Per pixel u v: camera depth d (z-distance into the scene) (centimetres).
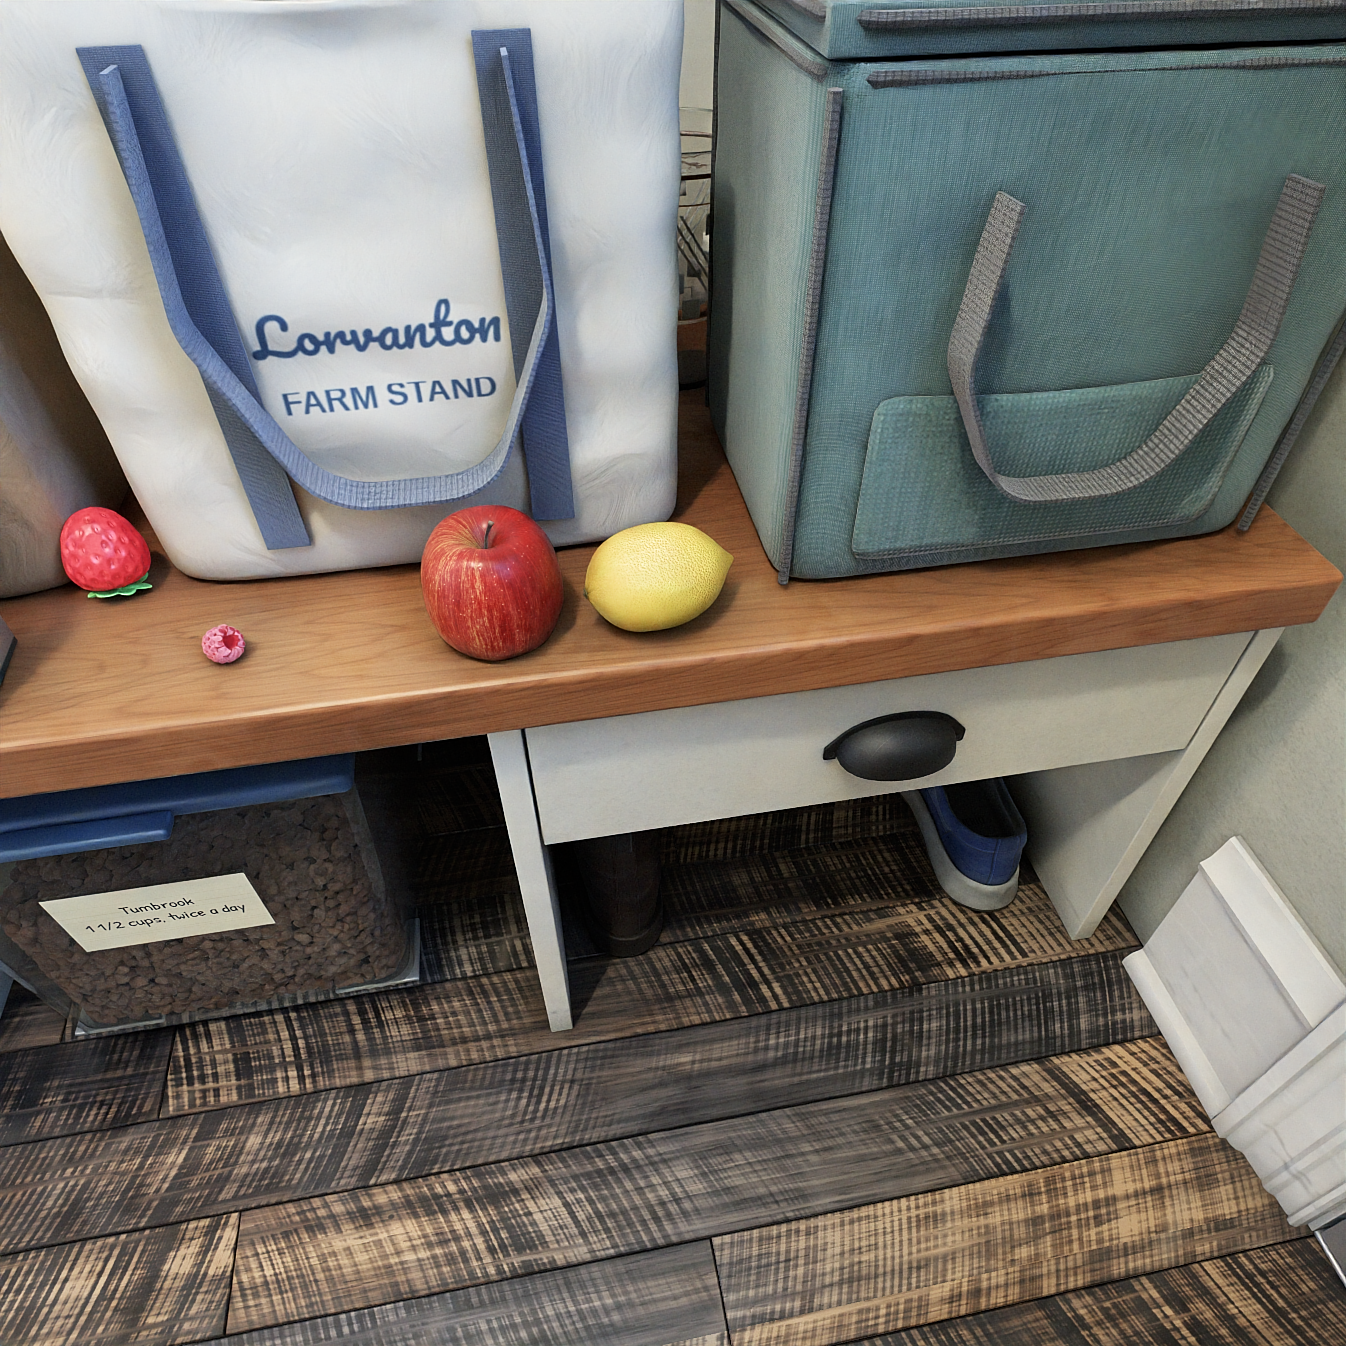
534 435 50.1
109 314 42.6
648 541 48.2
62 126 37.2
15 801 55.7
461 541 47.4
